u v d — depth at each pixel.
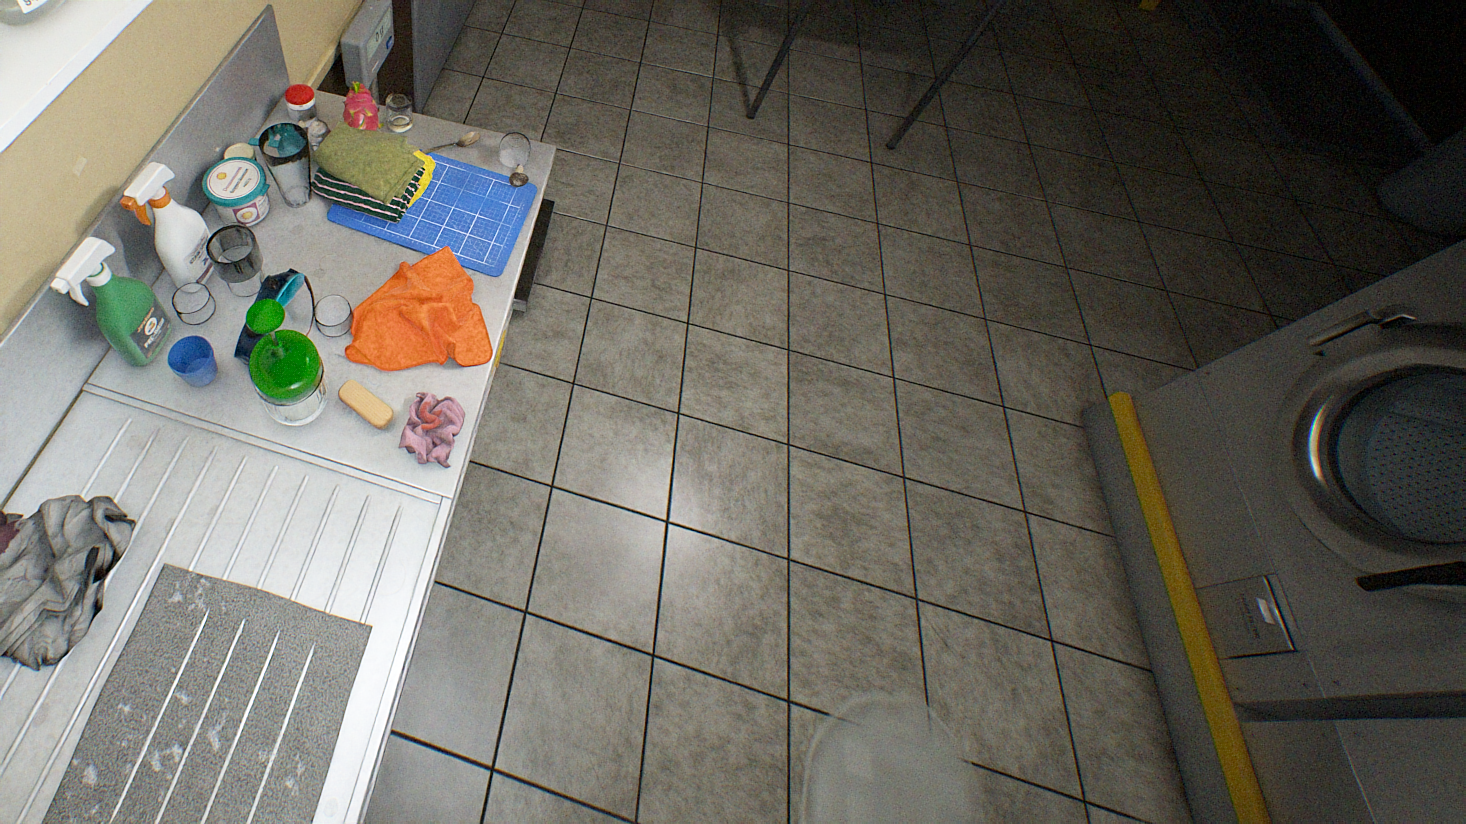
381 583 0.910
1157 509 1.722
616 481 1.870
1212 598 1.558
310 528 0.949
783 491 1.869
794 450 1.940
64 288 0.871
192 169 1.206
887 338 2.173
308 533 0.945
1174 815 1.474
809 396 2.043
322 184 1.279
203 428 1.024
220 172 1.223
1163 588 1.659
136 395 1.052
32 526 0.892
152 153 1.088
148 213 1.113
